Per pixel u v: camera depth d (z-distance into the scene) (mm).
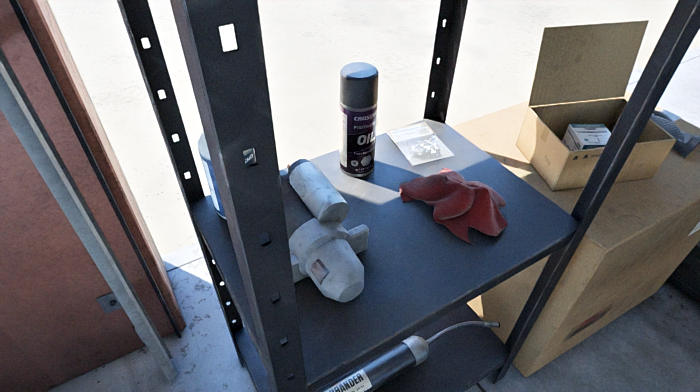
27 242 812
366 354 563
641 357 1143
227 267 653
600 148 813
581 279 830
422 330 1065
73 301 947
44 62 635
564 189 873
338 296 572
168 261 1366
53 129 718
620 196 863
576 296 857
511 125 1044
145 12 549
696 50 2527
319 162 839
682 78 2274
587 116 963
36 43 616
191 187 745
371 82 684
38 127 637
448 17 818
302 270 613
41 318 930
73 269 899
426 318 596
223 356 1139
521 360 1088
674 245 1011
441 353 1022
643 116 561
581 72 897
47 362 1012
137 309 886
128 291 848
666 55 532
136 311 887
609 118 980
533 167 925
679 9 503
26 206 771
